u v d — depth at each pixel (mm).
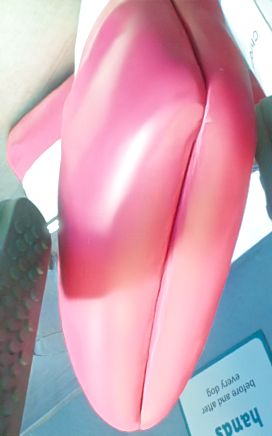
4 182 521
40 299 133
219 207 108
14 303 123
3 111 447
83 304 126
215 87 89
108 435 748
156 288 123
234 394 582
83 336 133
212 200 106
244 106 93
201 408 617
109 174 100
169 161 96
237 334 587
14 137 448
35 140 430
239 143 97
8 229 130
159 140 92
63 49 413
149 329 132
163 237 111
